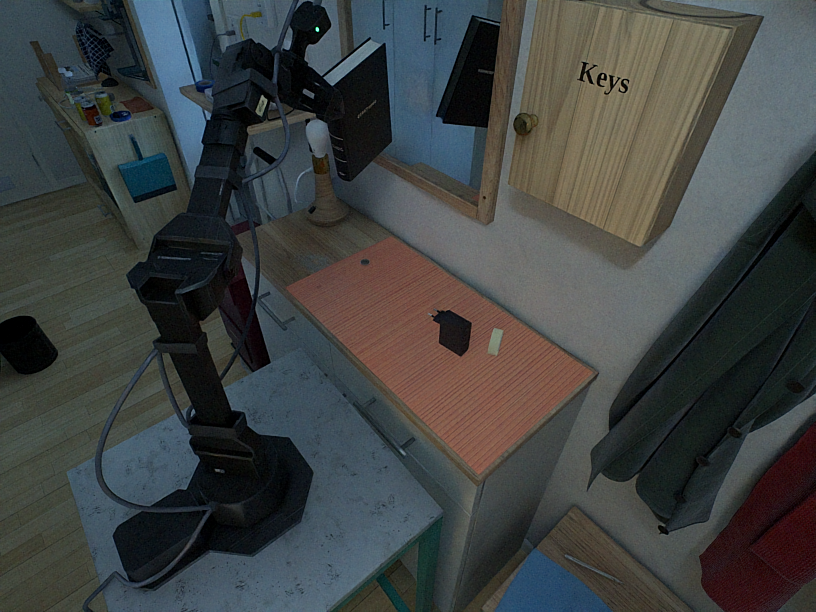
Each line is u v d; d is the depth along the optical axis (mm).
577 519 1198
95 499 790
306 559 720
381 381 933
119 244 2886
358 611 1449
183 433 882
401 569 1536
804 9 507
